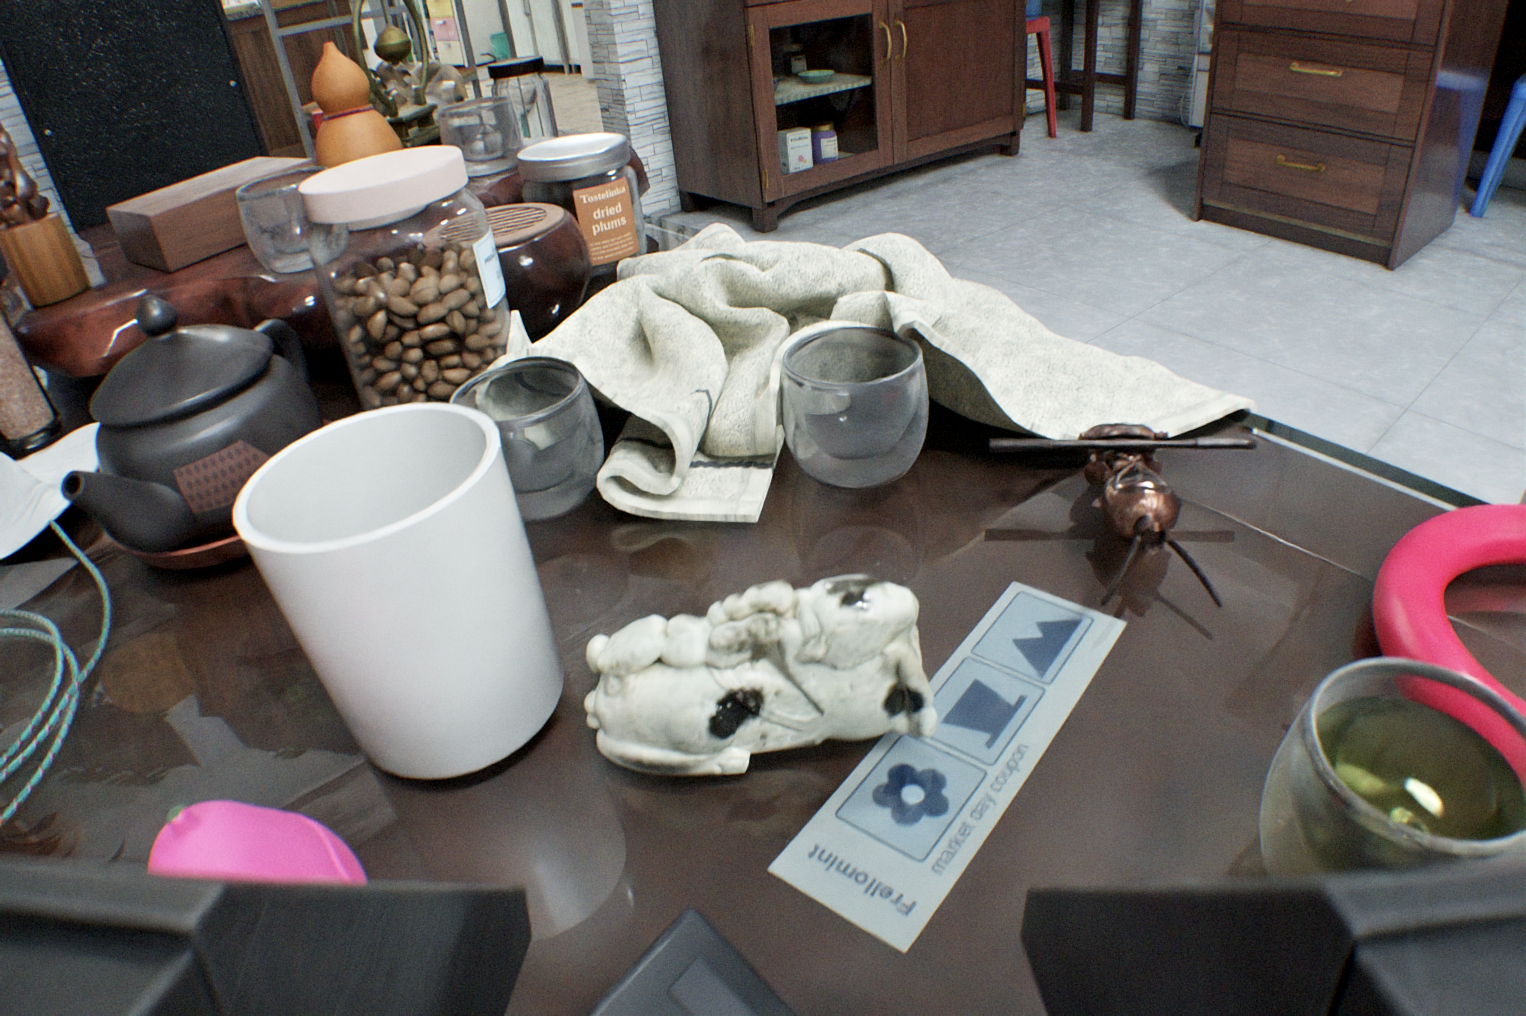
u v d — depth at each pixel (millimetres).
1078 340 1814
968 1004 229
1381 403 1519
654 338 480
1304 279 2019
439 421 297
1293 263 2109
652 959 163
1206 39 2928
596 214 664
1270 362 1678
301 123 2737
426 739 277
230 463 393
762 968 243
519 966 138
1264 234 2291
